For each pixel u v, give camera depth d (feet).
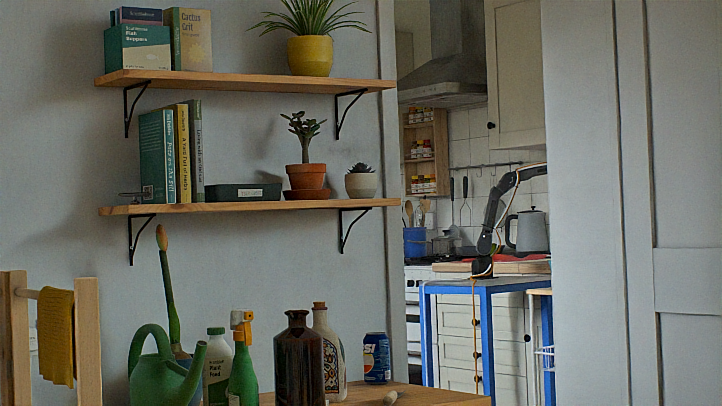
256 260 9.169
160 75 8.188
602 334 11.887
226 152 9.057
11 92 8.155
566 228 12.277
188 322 8.833
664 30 10.970
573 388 12.247
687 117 10.760
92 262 8.435
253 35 9.223
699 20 10.613
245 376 7.592
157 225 8.721
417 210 20.476
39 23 8.281
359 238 9.707
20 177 8.169
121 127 8.592
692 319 10.770
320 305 8.463
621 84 11.393
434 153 21.030
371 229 9.776
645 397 11.227
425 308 15.316
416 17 21.462
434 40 19.710
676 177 10.890
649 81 11.145
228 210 8.450
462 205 20.458
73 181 8.378
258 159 9.210
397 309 9.837
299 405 7.689
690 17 10.701
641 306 11.242
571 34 12.149
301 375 7.696
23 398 7.333
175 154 8.354
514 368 16.487
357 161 9.722
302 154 9.093
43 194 8.255
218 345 7.974
